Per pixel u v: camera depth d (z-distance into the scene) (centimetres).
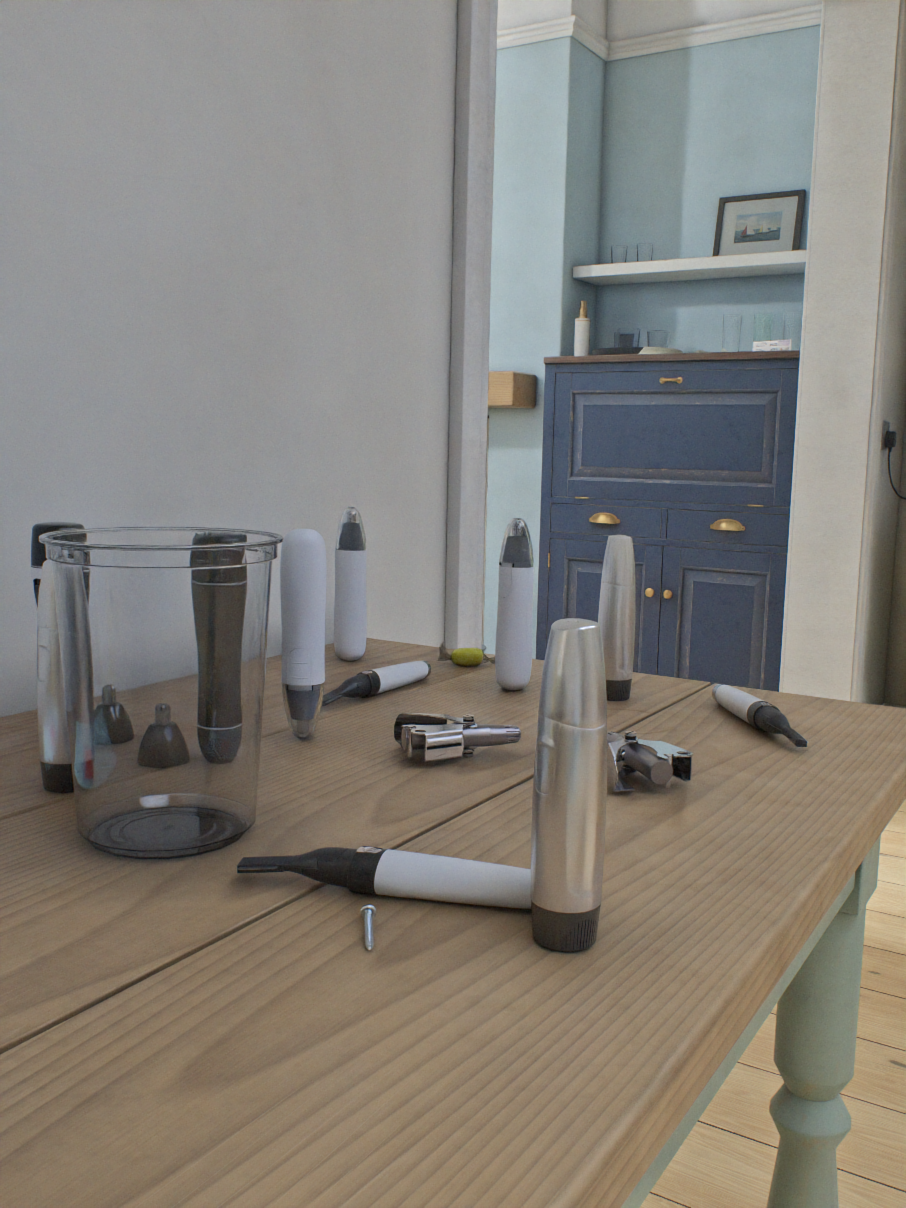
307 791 63.0
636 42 407.0
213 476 96.8
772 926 46.4
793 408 352.1
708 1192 148.2
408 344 120.4
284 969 41.6
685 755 64.0
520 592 88.4
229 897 48.1
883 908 242.4
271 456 103.1
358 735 75.4
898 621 382.6
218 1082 34.2
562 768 42.3
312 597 71.7
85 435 84.7
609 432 385.8
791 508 340.8
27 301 79.3
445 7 120.7
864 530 330.3
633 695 89.5
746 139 392.4
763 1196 147.6
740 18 389.2
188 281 92.3
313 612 71.9
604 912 47.3
